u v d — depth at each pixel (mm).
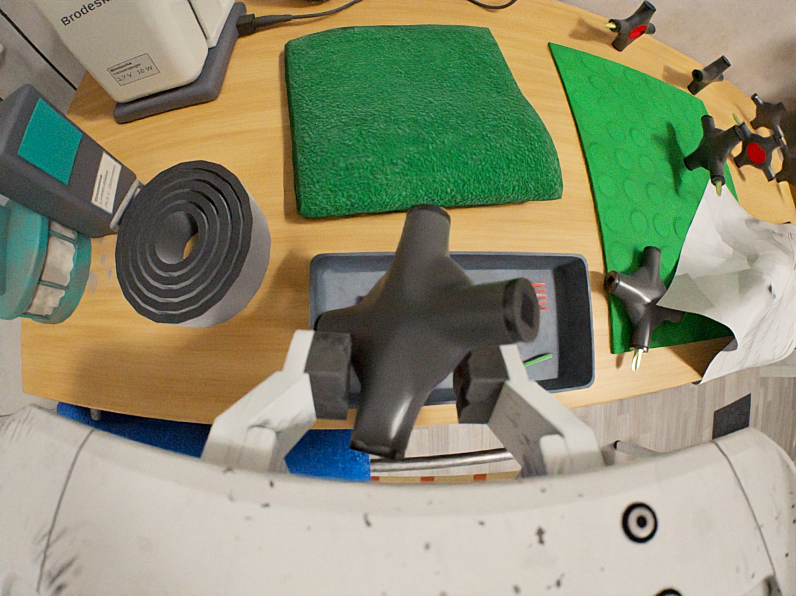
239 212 159
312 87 188
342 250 196
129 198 153
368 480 209
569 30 237
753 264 165
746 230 208
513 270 200
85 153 129
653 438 1095
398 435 79
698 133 234
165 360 180
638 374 201
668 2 196
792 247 163
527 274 200
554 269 202
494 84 193
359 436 80
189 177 159
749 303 140
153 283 154
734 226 216
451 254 177
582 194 213
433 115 177
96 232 172
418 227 99
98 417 204
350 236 197
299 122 186
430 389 82
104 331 178
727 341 212
